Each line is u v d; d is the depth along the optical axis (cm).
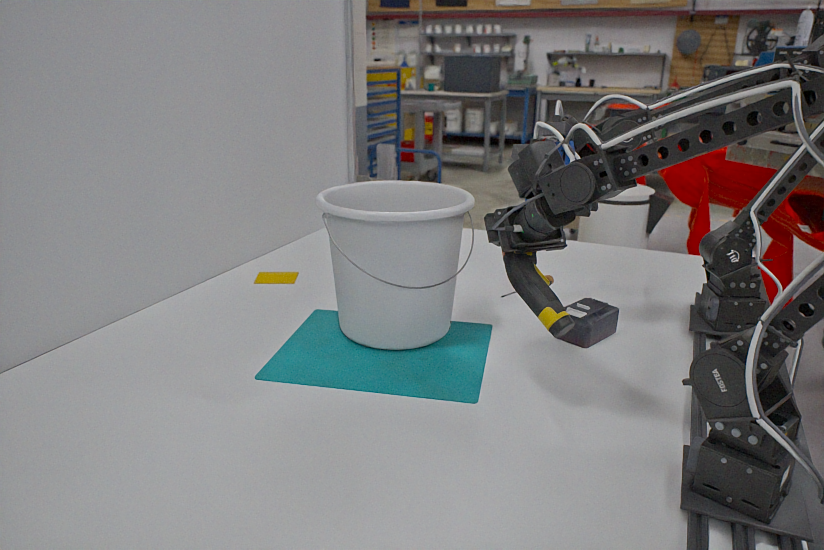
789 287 67.6
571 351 121.0
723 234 120.9
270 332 127.8
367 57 1035.6
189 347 121.0
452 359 116.7
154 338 124.6
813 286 66.8
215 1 145.9
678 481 84.3
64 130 115.4
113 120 124.8
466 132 959.3
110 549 71.8
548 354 119.7
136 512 77.6
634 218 306.4
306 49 182.0
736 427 73.8
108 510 77.9
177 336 125.6
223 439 92.4
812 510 79.6
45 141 112.3
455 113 949.0
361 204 131.8
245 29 156.8
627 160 80.0
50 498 79.9
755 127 67.9
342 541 73.3
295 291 149.9
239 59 156.3
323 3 186.7
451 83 725.7
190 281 151.4
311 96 187.8
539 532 75.0
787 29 748.1
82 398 102.9
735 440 75.1
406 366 113.9
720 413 75.0
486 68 705.2
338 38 197.1
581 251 182.8
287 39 173.1
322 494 81.1
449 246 115.4
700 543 70.9
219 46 149.2
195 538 73.5
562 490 82.3
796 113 60.9
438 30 959.1
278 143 176.0
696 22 839.3
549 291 97.8
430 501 80.0
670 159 75.8
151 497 80.2
